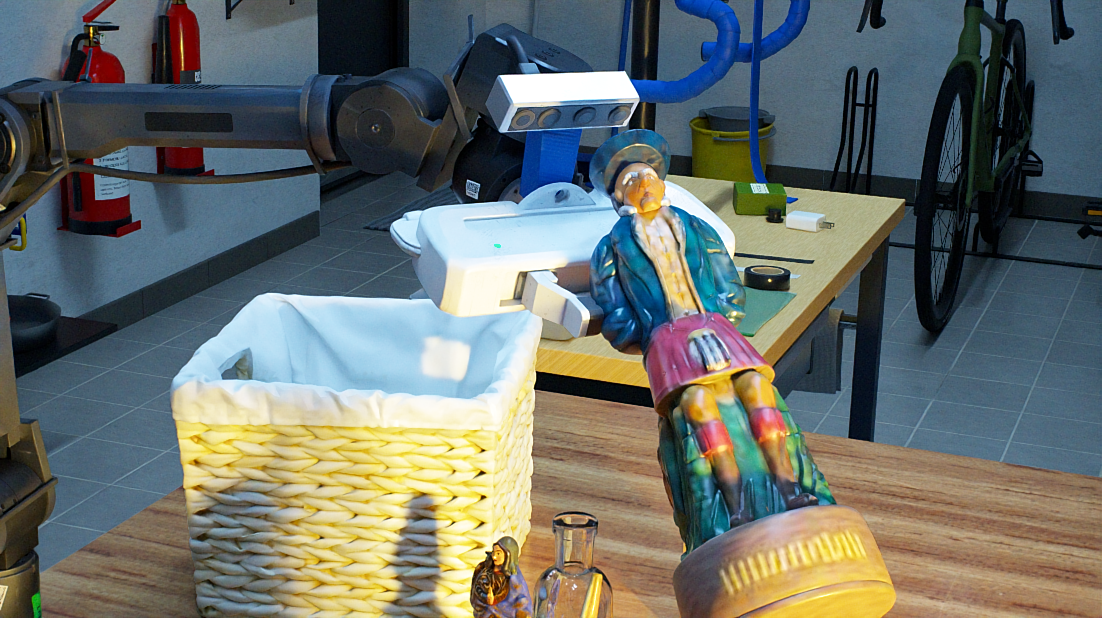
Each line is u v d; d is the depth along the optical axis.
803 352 2.480
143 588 1.552
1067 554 1.665
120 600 1.529
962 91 4.884
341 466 1.431
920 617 1.535
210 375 1.482
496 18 6.805
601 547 1.654
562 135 1.119
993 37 5.447
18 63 4.289
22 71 4.306
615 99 1.113
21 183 1.308
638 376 2.101
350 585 1.466
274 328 1.634
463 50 1.188
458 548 1.442
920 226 4.594
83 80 1.260
